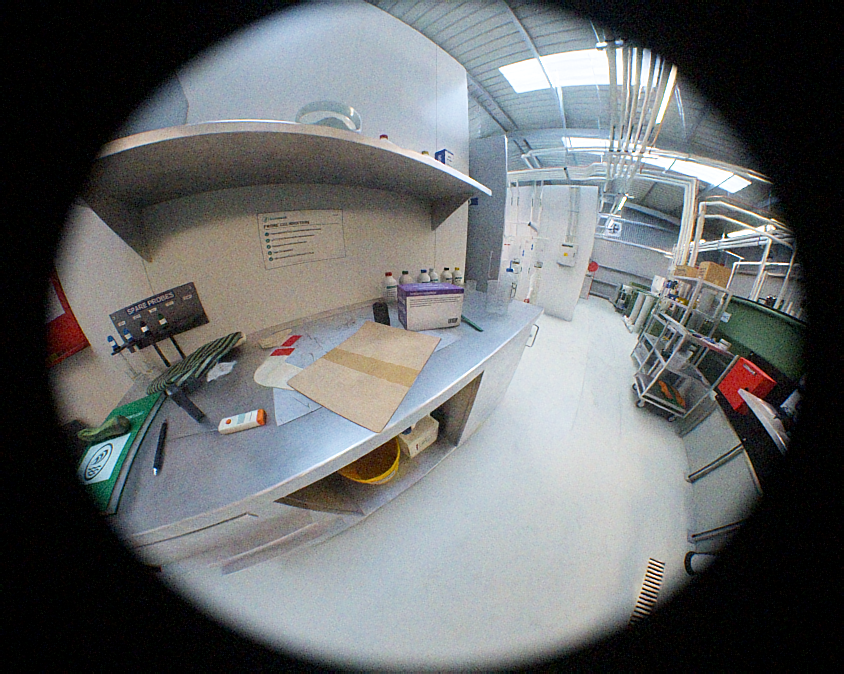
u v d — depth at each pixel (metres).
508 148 3.086
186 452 0.084
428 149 0.560
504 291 0.548
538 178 1.956
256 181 0.251
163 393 0.142
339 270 0.606
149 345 0.170
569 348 1.919
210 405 0.172
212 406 0.172
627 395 1.052
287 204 0.370
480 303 0.711
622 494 0.376
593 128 1.067
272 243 0.397
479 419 0.793
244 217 0.298
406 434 0.631
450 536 0.429
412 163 0.346
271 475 0.115
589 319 2.974
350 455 0.172
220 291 0.332
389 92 0.278
